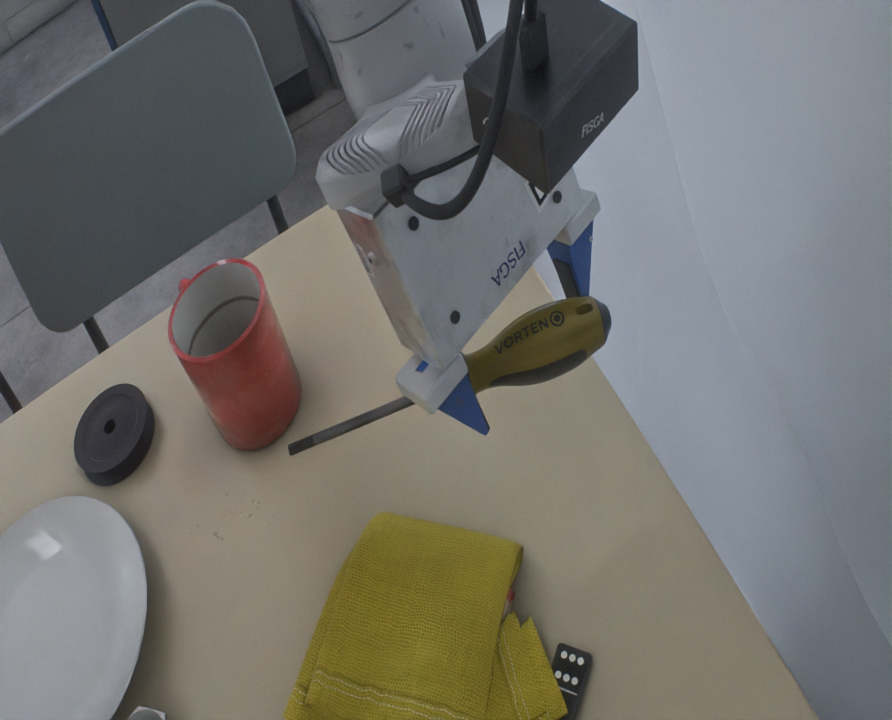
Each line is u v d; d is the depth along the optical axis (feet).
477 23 1.411
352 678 1.673
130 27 6.127
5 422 2.444
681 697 1.609
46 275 3.295
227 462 2.172
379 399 2.173
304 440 1.747
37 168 3.089
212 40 3.184
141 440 2.254
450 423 2.086
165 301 6.320
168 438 2.260
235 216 3.562
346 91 1.436
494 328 2.214
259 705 1.794
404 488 2.016
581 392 2.049
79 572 2.064
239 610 1.932
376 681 1.665
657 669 1.651
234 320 2.214
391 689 1.649
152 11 6.147
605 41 1.105
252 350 1.978
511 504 1.931
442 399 1.605
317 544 1.984
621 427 1.972
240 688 1.825
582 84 1.080
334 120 7.034
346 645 1.699
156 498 2.159
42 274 3.285
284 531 2.023
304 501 2.057
